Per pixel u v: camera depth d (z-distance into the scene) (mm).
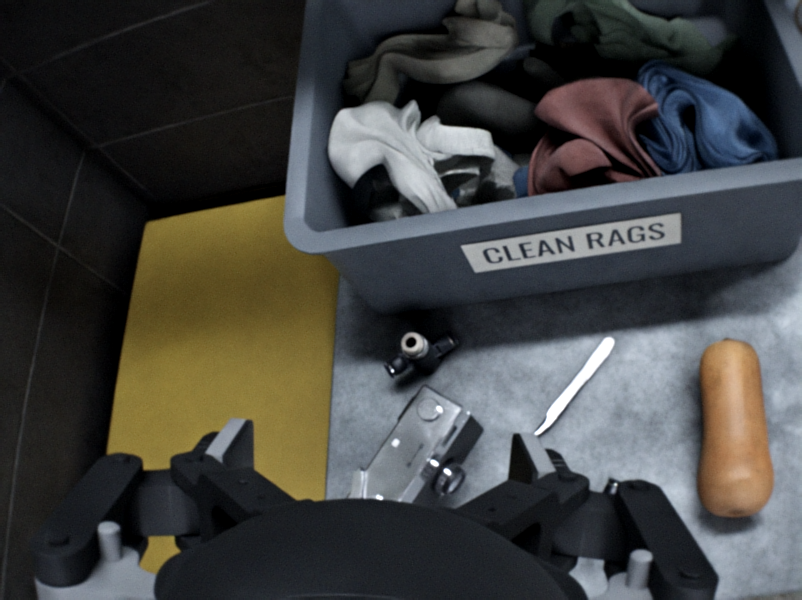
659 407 548
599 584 509
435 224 501
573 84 543
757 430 472
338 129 576
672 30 634
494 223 487
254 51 876
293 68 905
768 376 526
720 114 528
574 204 473
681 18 670
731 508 460
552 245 536
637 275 582
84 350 1035
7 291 894
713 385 499
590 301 602
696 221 502
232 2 796
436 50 651
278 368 967
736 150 516
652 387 556
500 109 638
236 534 102
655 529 153
